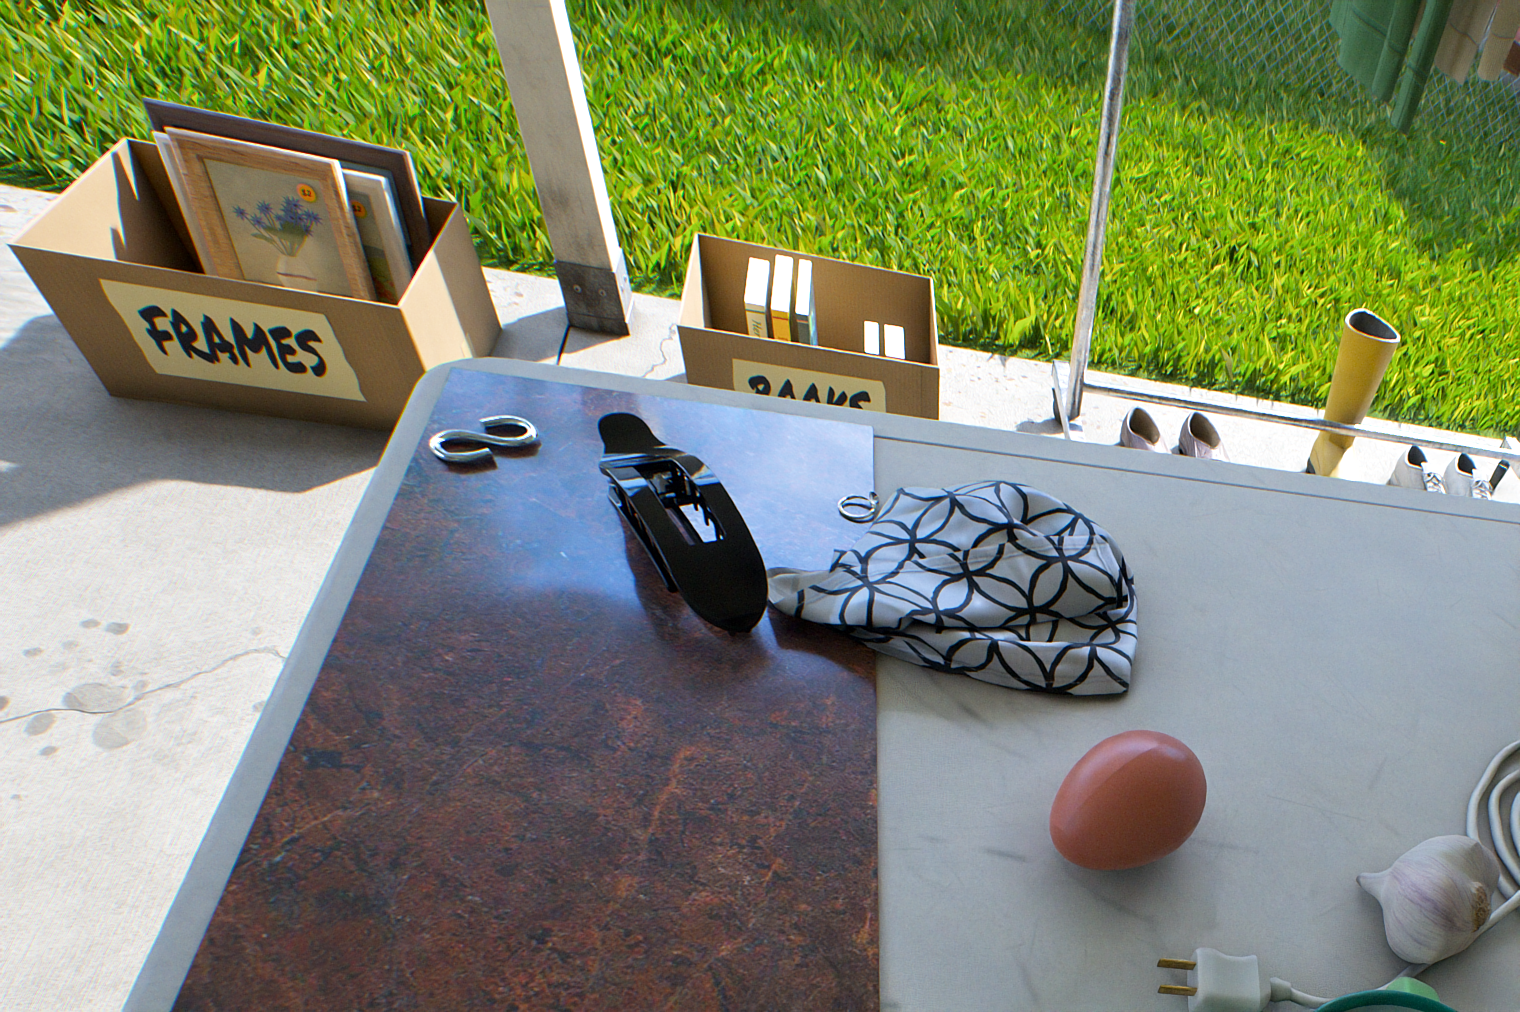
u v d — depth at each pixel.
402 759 0.377
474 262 1.607
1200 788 0.420
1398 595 0.636
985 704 0.479
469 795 0.375
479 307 1.624
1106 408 2.114
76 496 1.279
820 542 0.513
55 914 0.984
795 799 0.415
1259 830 0.479
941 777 0.445
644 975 0.353
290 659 0.392
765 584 0.453
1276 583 0.607
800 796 0.416
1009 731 0.473
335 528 1.362
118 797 1.068
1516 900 0.484
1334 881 0.473
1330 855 0.482
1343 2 1.583
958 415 1.944
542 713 0.406
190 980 0.312
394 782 0.370
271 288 1.323
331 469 1.423
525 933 0.350
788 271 1.617
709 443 0.536
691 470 0.450
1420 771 0.538
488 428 0.493
